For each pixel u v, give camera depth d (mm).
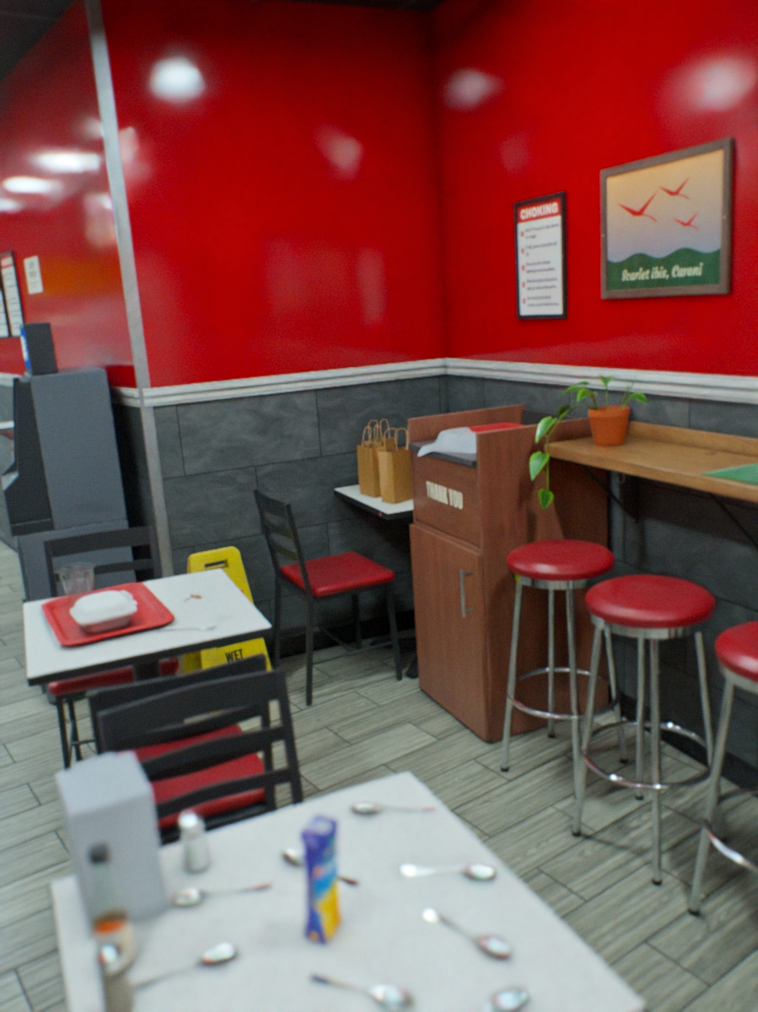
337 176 3654
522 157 3245
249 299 3600
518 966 1061
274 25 3437
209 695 1739
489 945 1096
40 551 3501
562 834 2538
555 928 1119
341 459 3904
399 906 1180
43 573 3522
